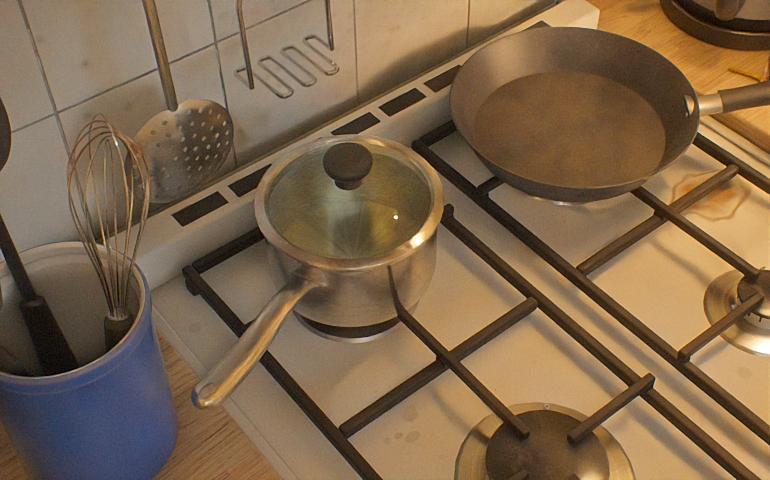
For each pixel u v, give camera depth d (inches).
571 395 36.38
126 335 29.01
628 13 49.37
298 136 43.79
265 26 39.14
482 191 40.98
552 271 40.09
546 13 47.57
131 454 31.76
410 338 37.98
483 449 34.77
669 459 34.77
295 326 38.35
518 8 48.33
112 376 29.19
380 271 34.55
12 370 28.32
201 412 34.92
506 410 34.21
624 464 34.48
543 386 36.62
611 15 49.28
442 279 39.82
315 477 34.30
